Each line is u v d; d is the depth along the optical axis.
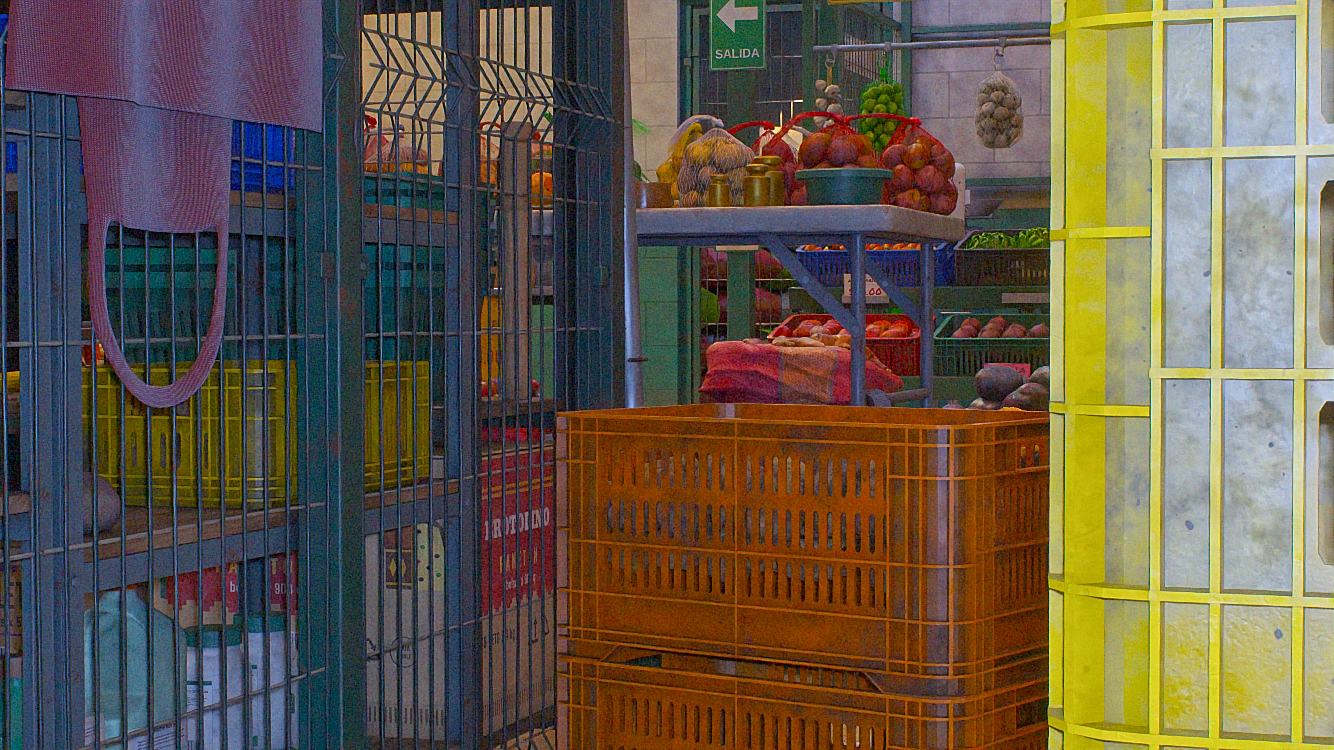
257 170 2.742
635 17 10.425
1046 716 2.924
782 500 2.711
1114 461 0.732
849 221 3.986
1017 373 4.870
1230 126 0.713
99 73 2.125
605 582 2.872
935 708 2.596
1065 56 0.755
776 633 2.721
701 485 2.780
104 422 2.837
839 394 4.904
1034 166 9.870
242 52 2.418
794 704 2.708
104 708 2.785
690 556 2.793
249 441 2.775
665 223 4.093
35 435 2.160
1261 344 0.712
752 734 2.745
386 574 3.358
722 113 16.770
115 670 2.819
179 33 2.285
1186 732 0.717
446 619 3.071
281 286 3.411
